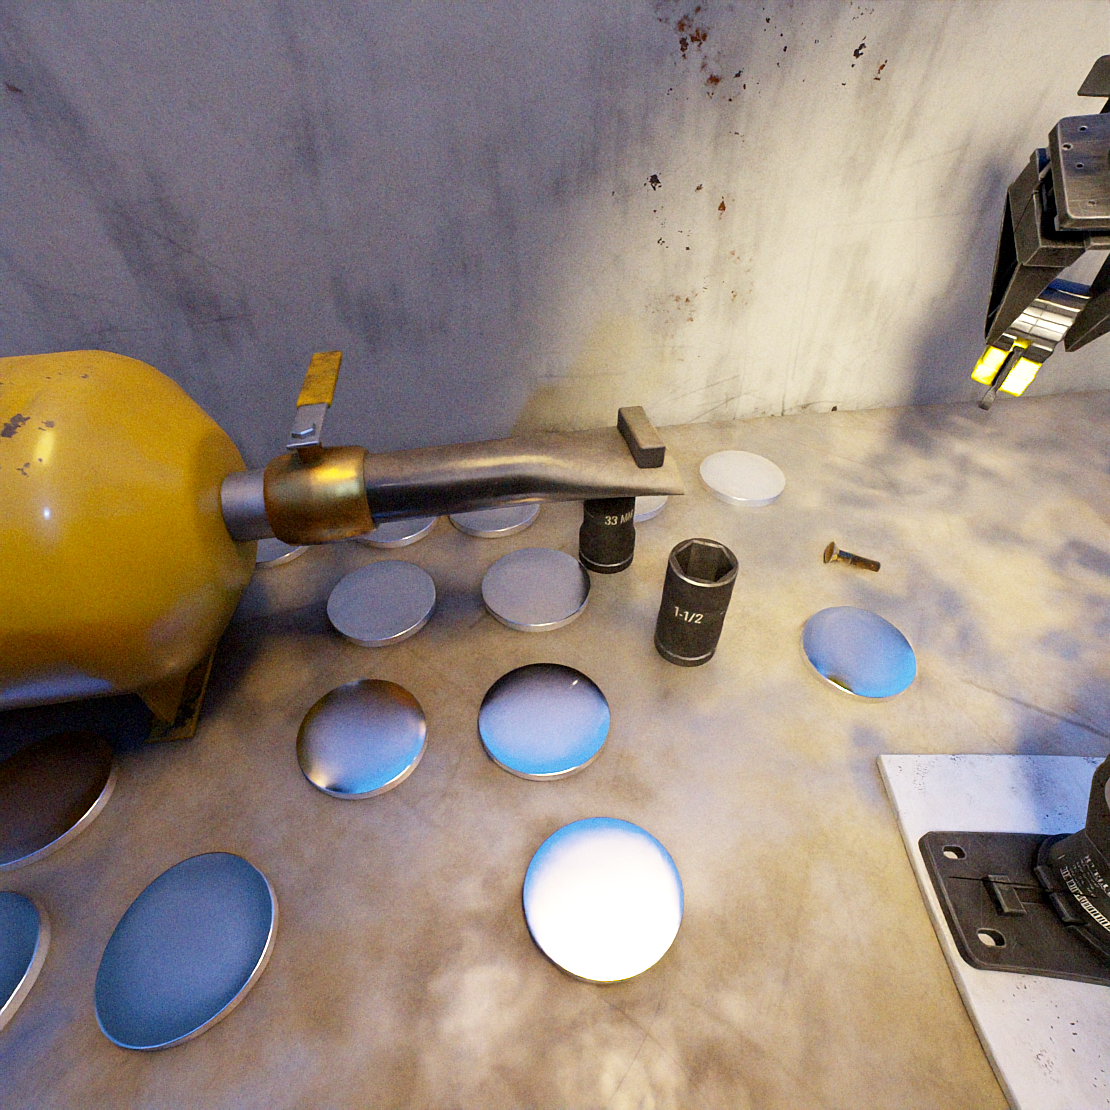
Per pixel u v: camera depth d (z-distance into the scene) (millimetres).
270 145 482
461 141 510
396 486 402
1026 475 688
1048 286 360
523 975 319
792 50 502
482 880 361
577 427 750
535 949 330
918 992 308
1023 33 529
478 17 450
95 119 449
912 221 632
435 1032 299
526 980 317
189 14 420
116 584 315
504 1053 292
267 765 419
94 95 440
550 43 470
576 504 648
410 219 549
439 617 529
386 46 452
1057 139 296
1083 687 456
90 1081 288
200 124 463
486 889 356
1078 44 546
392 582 548
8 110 439
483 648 503
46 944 328
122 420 329
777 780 408
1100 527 611
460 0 441
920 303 708
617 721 448
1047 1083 278
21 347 551
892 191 605
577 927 330
